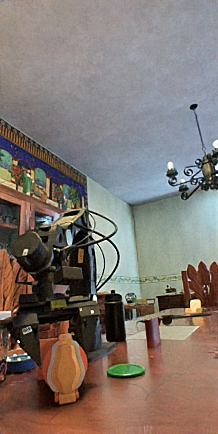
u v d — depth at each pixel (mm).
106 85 2410
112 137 3223
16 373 544
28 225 2395
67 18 1797
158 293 4983
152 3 1734
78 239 785
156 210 5471
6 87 2352
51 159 3384
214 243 4676
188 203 5136
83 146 3376
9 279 1348
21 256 446
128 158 3747
